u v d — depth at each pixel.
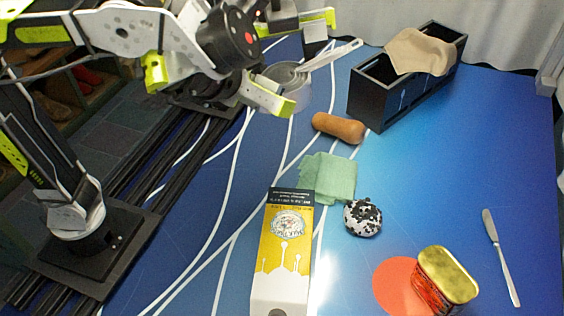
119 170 0.893
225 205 0.856
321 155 0.902
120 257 0.740
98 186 0.684
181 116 1.036
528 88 1.083
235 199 0.866
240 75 0.496
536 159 0.913
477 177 0.884
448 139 0.965
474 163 0.911
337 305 0.703
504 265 0.733
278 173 0.911
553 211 0.818
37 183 0.589
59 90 2.298
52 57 2.005
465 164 0.910
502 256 0.745
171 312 0.705
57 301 0.696
